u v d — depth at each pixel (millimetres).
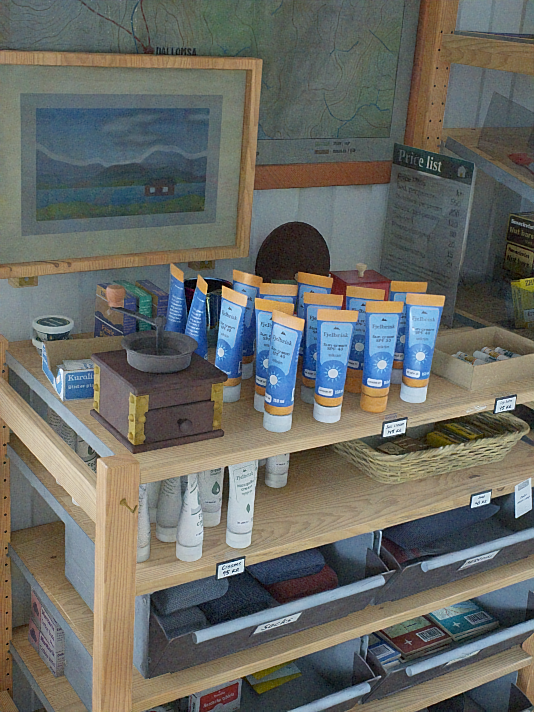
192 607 1461
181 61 1606
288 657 1505
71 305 1717
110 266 1657
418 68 1906
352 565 1574
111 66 1548
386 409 1494
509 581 1742
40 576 1636
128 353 1325
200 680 1425
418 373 1507
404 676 1611
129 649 1331
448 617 1845
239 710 1597
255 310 1420
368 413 1475
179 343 1373
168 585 1334
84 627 1519
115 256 1669
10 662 1812
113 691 1340
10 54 1460
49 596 1587
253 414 1441
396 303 1447
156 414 1296
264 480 1603
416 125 1942
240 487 1379
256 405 1453
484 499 1626
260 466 1648
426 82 1905
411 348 1502
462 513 1691
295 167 1829
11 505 1773
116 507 1246
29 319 1684
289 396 1374
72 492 1363
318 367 1414
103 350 1567
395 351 1575
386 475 1612
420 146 1940
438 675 1717
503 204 2181
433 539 1660
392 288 1549
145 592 1317
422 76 1912
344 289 1724
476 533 1736
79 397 1443
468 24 1969
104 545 1259
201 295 1472
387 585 1538
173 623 1428
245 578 1539
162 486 1393
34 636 1764
